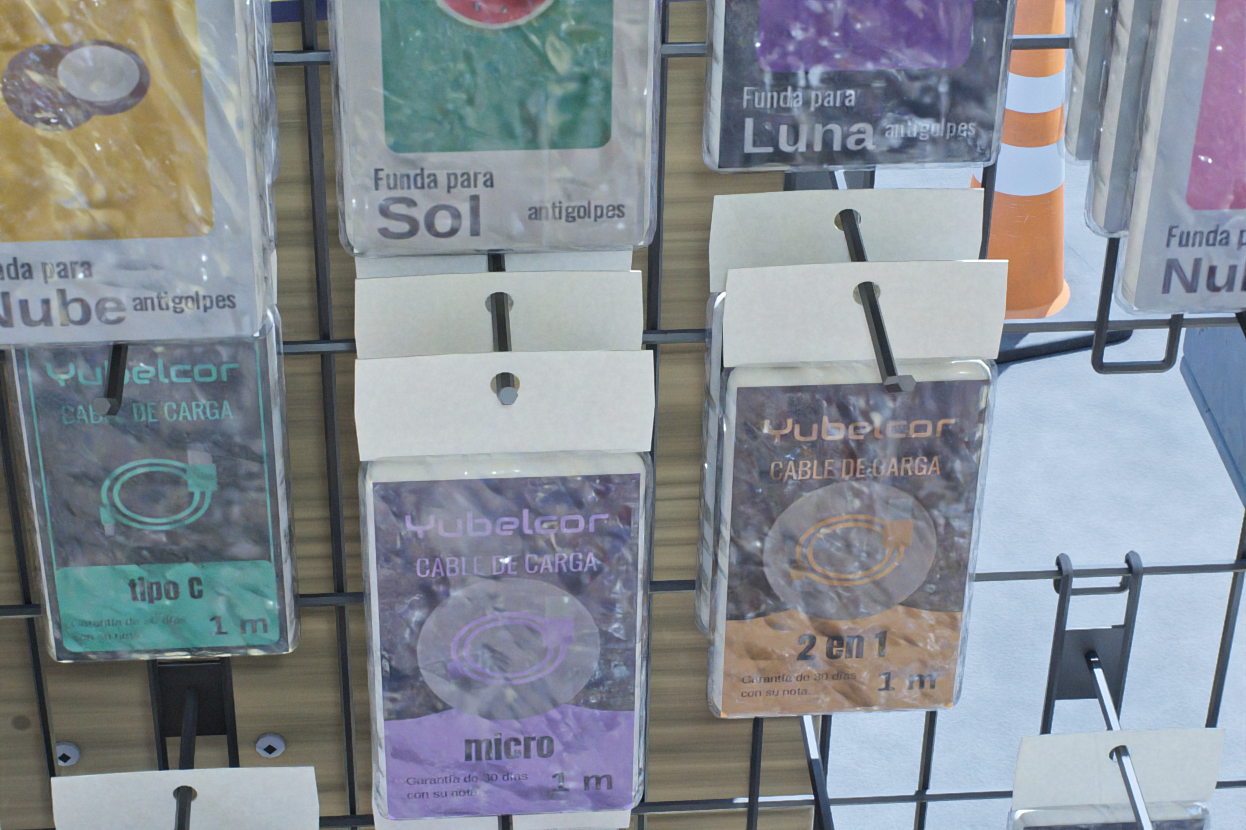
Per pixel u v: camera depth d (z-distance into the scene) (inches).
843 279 28.59
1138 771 34.34
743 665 31.23
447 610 28.59
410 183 27.24
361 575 39.04
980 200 29.82
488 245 27.75
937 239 30.07
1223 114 25.94
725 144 28.91
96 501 30.86
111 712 40.11
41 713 34.98
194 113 25.01
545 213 27.58
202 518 31.12
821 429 29.38
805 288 28.62
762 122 28.80
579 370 27.28
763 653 31.15
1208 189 26.42
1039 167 128.94
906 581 30.71
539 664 29.12
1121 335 132.50
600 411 27.59
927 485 29.94
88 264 25.84
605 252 29.80
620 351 27.19
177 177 25.38
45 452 30.41
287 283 36.12
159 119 25.02
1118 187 27.98
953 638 31.26
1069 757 34.10
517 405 27.46
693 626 40.11
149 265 25.91
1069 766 34.19
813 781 33.47
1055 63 126.68
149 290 26.07
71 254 25.76
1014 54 126.55
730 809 36.74
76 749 40.40
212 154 25.27
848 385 29.09
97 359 29.75
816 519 30.09
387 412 27.38
